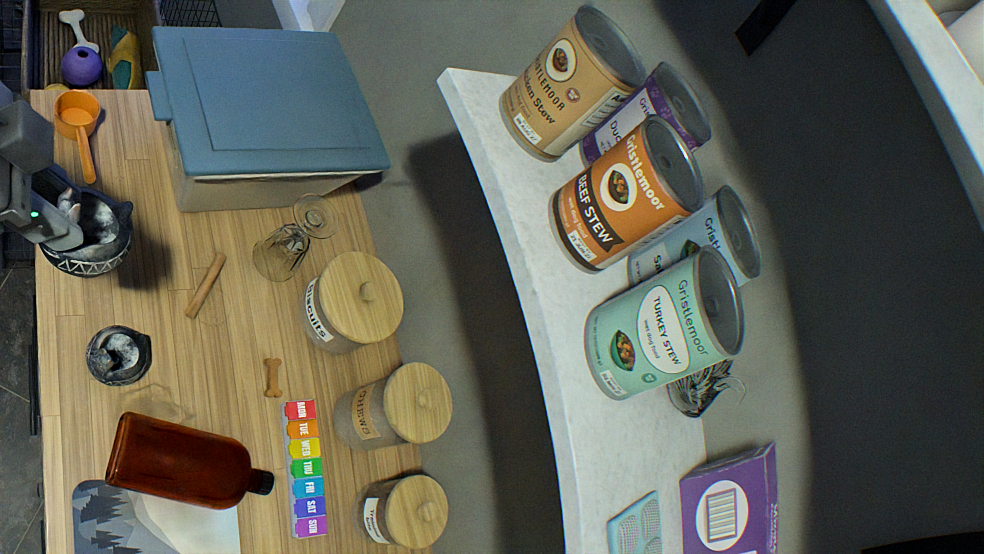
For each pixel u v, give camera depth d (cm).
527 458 49.4
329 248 83.9
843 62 10.6
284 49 76.0
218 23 153.0
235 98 71.4
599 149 35.1
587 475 26.0
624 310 26.9
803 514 11.7
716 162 26.9
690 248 25.9
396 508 57.6
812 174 15.8
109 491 67.7
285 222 85.6
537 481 47.2
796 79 16.4
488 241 58.7
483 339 59.2
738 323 19.6
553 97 32.8
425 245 71.5
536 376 49.7
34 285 175.1
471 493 58.1
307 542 64.9
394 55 76.1
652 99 28.8
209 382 74.5
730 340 19.1
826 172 14.2
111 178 87.9
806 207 16.7
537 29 47.8
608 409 27.9
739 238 22.3
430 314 70.1
